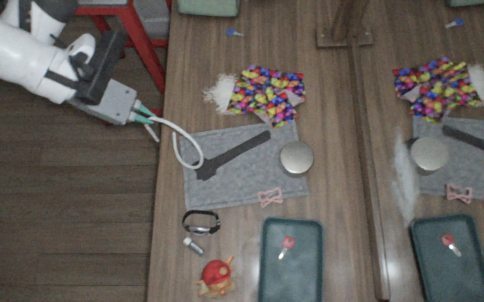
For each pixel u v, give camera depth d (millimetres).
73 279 1600
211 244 821
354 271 798
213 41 1009
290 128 911
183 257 812
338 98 943
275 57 988
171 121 926
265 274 793
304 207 847
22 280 1600
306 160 827
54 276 1605
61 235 1666
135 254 1634
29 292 1582
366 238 821
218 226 811
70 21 2080
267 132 906
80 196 1728
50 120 1867
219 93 952
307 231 824
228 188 860
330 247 816
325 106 936
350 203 849
